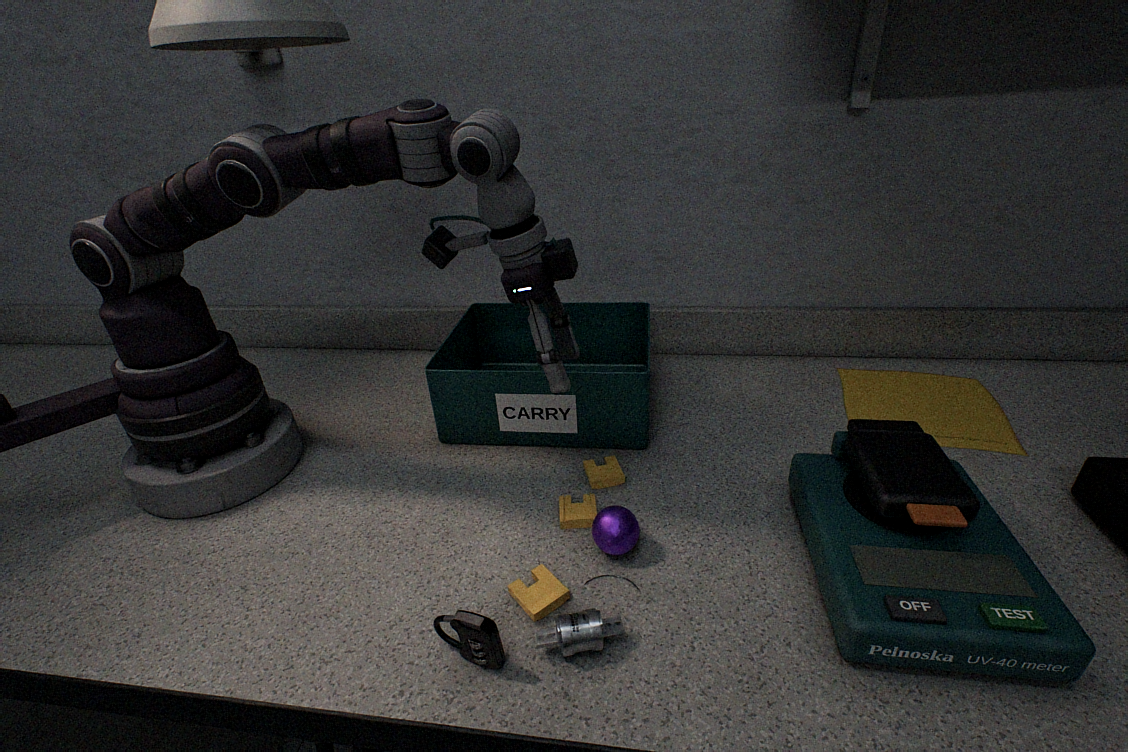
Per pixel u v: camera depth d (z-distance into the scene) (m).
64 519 0.580
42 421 0.524
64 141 0.827
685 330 0.806
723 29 0.638
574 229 0.778
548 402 0.610
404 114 0.375
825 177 0.698
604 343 0.785
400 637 0.435
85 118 0.804
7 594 0.496
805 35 0.629
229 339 0.588
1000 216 0.690
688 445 0.630
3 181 0.875
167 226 0.466
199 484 0.555
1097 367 0.727
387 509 0.565
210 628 0.452
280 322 0.905
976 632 0.363
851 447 0.486
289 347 0.927
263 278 0.892
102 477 0.641
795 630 0.420
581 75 0.683
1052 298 0.729
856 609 0.382
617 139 0.712
